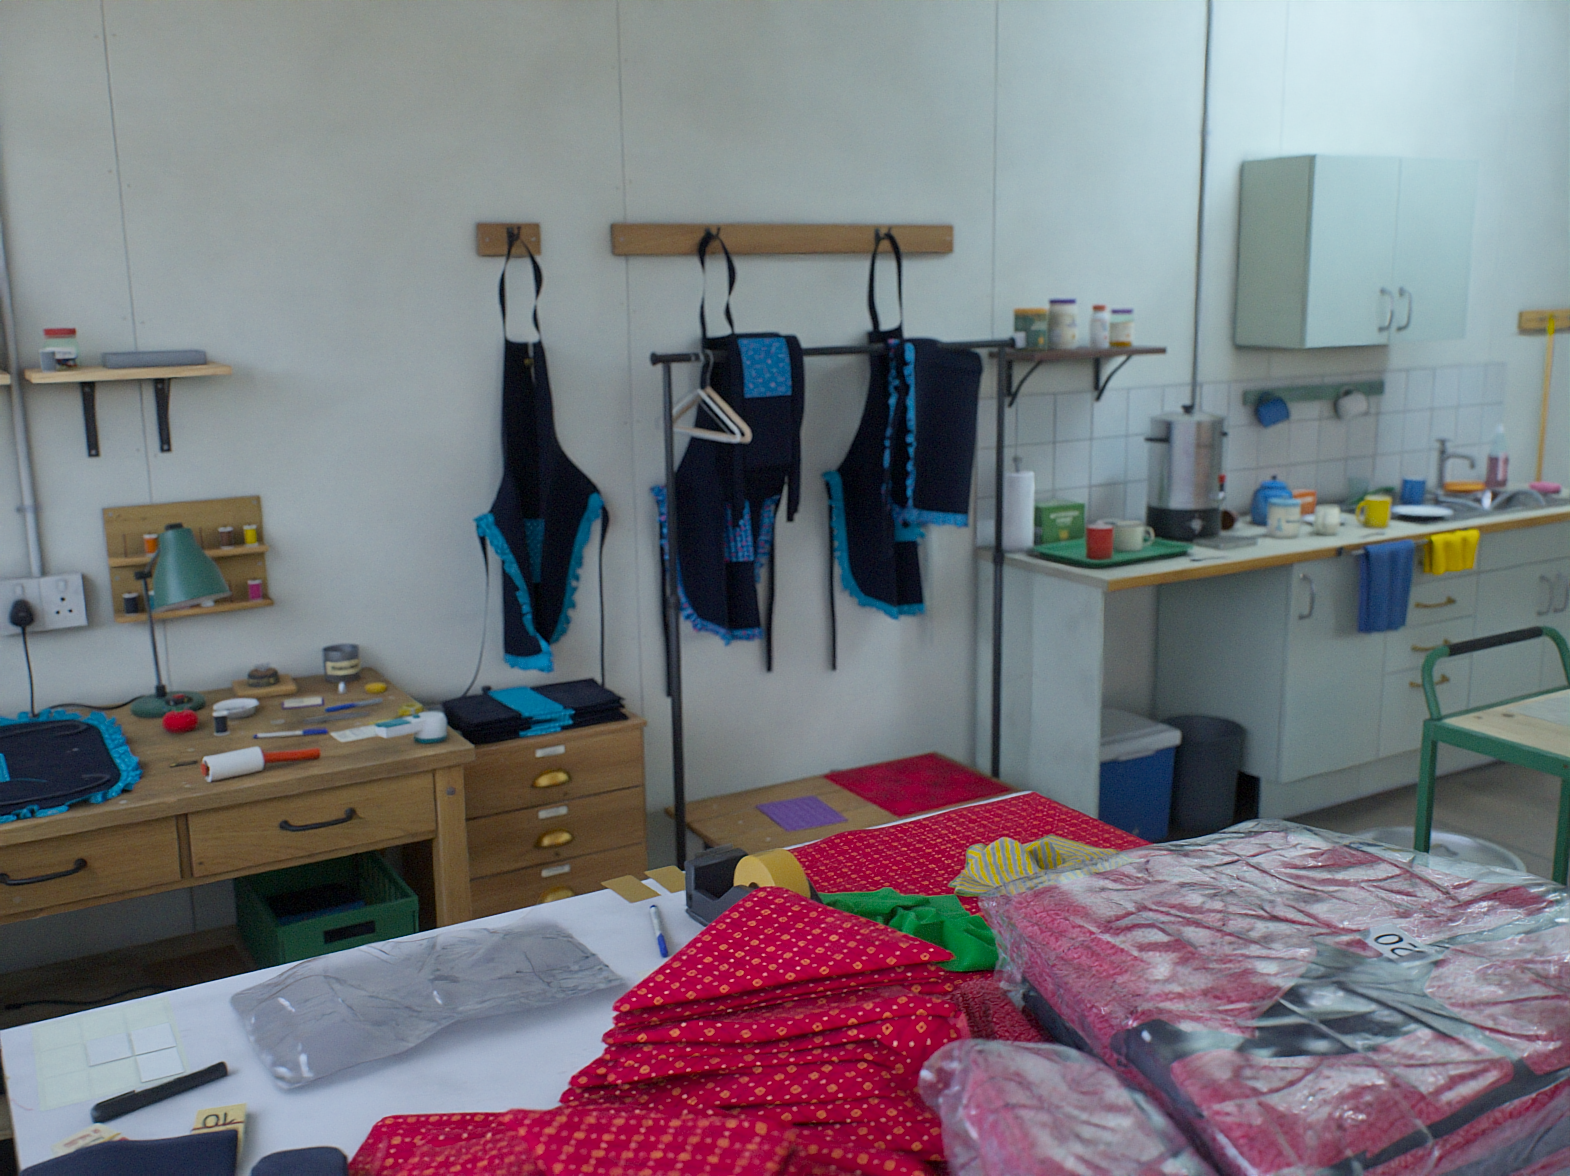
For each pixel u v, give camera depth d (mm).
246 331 3470
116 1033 1725
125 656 3455
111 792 2825
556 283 3829
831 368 4287
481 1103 1569
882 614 4523
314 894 3589
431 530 3772
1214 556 4463
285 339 3516
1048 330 4539
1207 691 4946
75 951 3508
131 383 3365
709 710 4272
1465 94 5457
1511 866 3811
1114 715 4751
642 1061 1472
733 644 4276
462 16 3598
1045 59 4485
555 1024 1732
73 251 3262
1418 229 4998
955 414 4150
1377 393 5446
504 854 3534
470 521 3819
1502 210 5671
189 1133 1521
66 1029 1736
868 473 4345
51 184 3219
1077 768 4361
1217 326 5025
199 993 1819
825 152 4160
